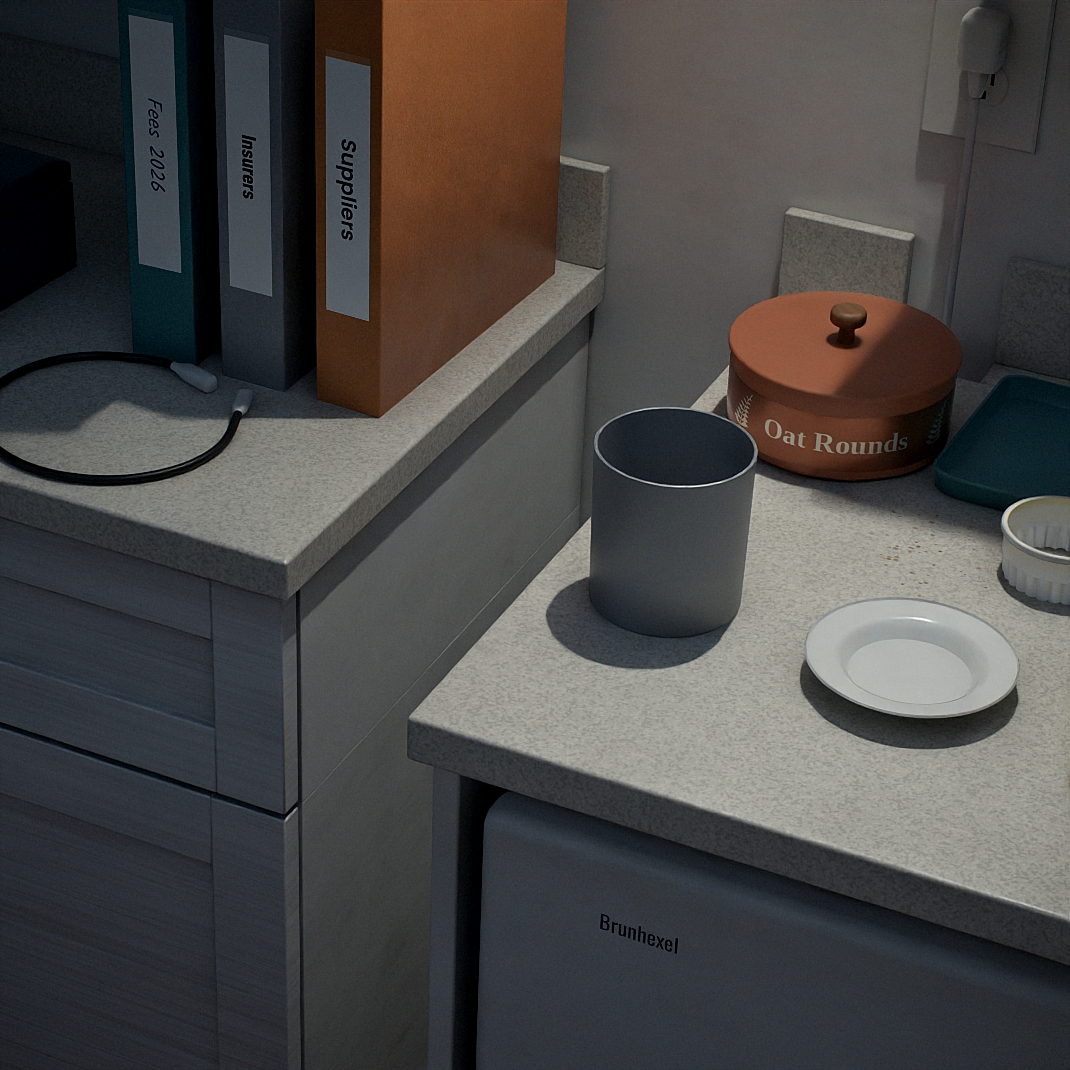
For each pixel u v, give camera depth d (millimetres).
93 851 1893
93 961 1947
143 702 1800
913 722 1543
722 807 1468
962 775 1501
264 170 1772
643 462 1647
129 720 1807
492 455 1956
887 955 1490
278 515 1712
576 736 1519
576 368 2068
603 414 2108
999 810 1474
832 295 1859
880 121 1893
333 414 1827
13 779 1884
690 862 1539
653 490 1555
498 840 1575
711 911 1530
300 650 1741
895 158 1901
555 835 1560
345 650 1805
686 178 1981
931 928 1496
